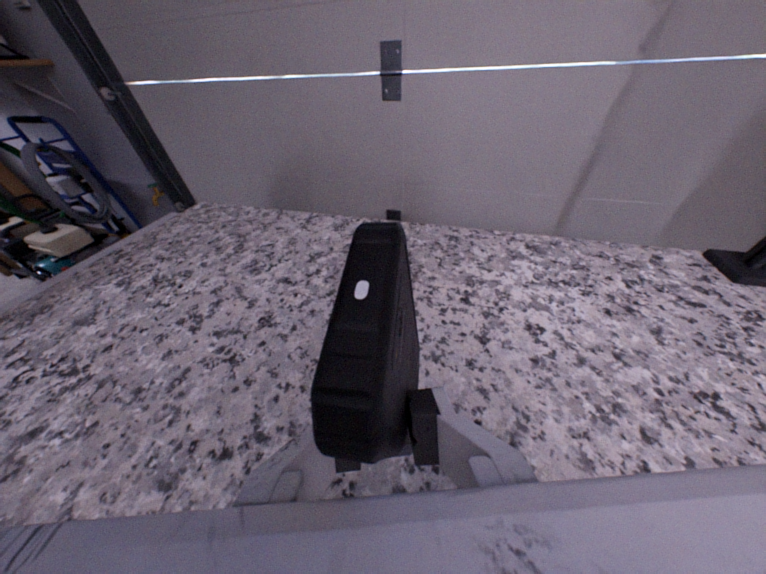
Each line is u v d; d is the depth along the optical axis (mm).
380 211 1067
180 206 1393
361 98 808
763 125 600
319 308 305
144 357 265
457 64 686
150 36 871
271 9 725
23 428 217
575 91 654
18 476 191
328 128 901
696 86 590
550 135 729
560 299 298
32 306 331
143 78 981
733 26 523
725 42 539
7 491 185
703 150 658
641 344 249
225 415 217
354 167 970
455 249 382
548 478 176
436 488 175
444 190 925
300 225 459
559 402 213
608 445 188
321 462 74
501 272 338
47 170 1669
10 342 288
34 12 989
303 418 212
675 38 554
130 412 223
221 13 765
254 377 242
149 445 203
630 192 765
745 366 228
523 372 233
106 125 1264
